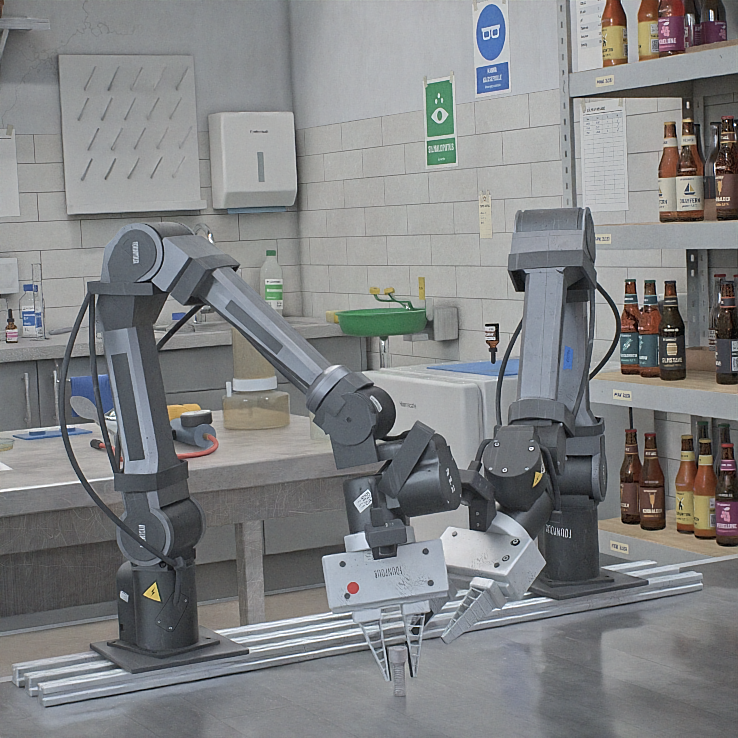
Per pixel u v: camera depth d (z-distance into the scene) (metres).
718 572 2.115
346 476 2.685
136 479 1.700
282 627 1.856
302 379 1.651
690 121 3.764
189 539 1.747
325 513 5.788
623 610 1.937
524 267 1.869
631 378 3.964
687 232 3.656
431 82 5.372
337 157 5.995
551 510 1.732
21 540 2.445
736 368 3.724
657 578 2.004
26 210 5.842
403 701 1.610
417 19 5.422
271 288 6.169
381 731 1.519
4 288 5.765
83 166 5.911
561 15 4.004
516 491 1.682
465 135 5.217
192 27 6.088
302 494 2.651
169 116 6.049
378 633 1.813
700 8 4.037
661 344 3.876
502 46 4.991
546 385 1.804
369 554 1.630
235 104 6.182
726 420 4.220
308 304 6.298
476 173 5.177
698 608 1.931
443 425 4.227
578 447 1.958
